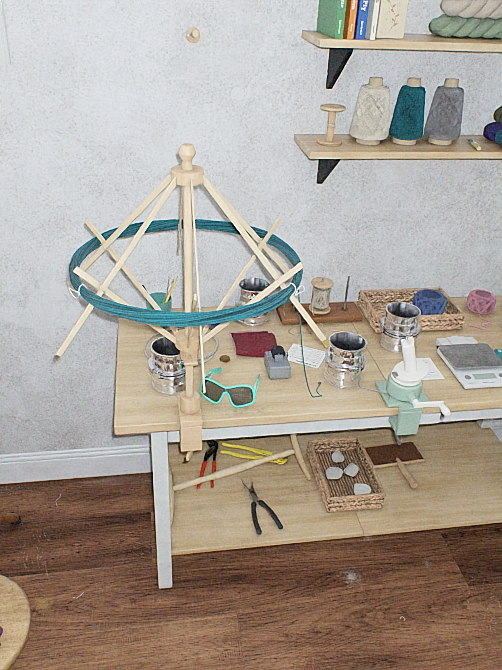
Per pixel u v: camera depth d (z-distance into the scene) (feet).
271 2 5.534
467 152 5.836
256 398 5.495
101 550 6.998
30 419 7.421
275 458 6.980
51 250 6.390
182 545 6.414
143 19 5.445
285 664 5.959
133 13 5.409
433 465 7.597
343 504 6.836
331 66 5.766
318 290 6.548
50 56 5.479
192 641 6.119
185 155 4.093
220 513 6.802
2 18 5.212
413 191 6.683
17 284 6.521
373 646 6.153
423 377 5.365
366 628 6.316
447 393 5.679
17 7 5.252
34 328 6.814
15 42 5.382
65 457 7.749
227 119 5.993
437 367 6.039
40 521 7.316
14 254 6.350
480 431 8.191
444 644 6.203
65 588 6.565
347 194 6.582
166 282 6.778
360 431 8.088
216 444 7.681
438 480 7.379
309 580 6.776
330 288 6.595
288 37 5.703
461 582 6.836
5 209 6.102
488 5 5.368
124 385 5.577
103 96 5.715
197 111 5.912
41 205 6.137
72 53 5.494
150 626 6.236
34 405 7.328
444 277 7.307
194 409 5.162
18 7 5.253
